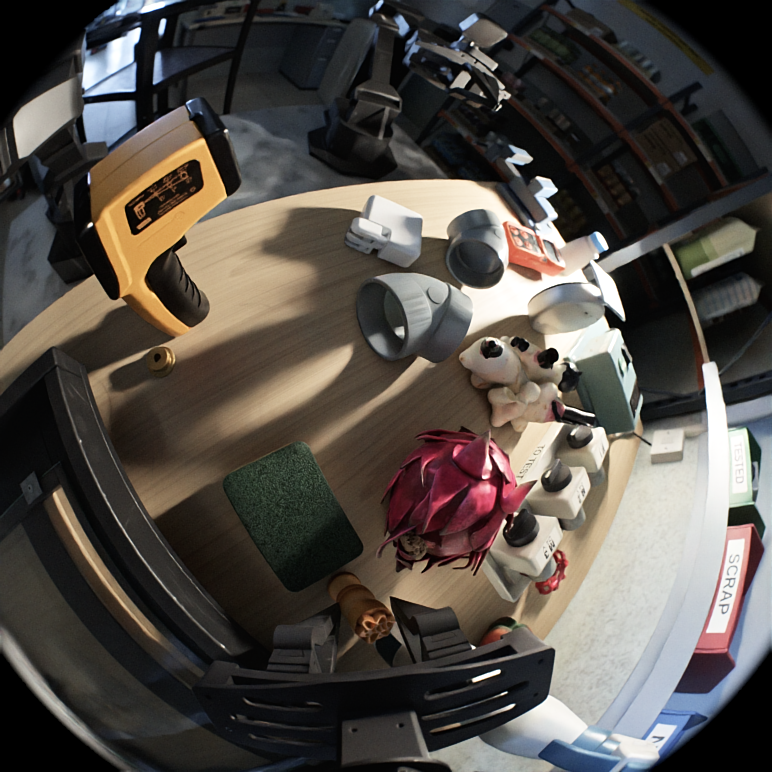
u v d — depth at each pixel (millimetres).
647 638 168
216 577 163
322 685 61
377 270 282
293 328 233
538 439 337
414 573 231
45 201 180
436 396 280
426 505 166
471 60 189
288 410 218
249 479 166
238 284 218
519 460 314
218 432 191
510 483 189
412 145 601
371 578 214
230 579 167
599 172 1058
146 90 352
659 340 892
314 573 169
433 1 802
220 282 211
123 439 155
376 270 281
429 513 157
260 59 1247
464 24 140
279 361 222
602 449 302
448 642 94
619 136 735
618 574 314
